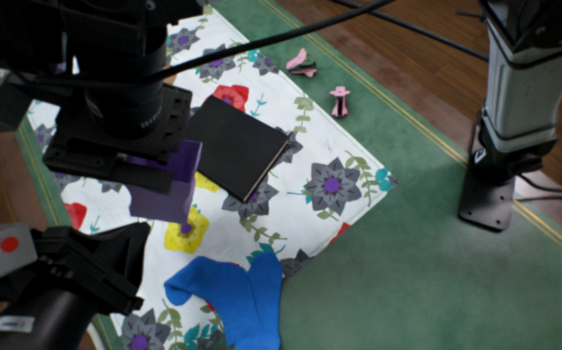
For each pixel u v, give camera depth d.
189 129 0.605
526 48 0.206
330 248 0.489
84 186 0.615
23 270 0.208
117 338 0.487
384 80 0.602
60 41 0.196
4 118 0.223
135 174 0.280
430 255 0.461
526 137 0.339
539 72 0.245
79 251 0.227
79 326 0.227
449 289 0.439
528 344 0.399
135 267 0.308
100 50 0.177
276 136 0.566
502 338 0.406
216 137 0.587
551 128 0.322
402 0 1.708
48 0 0.154
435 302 0.435
